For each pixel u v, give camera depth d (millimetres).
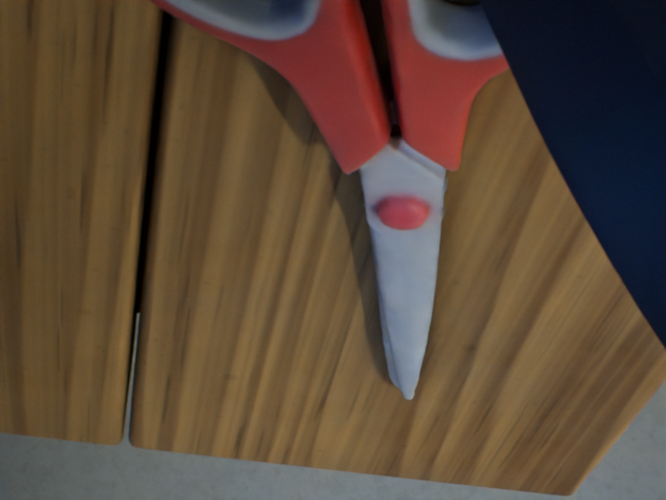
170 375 410
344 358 398
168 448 455
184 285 365
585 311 372
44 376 412
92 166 319
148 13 273
